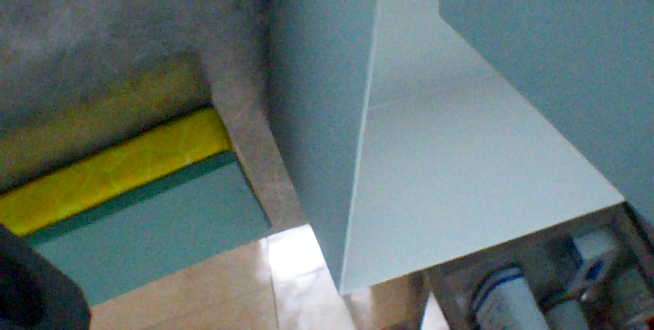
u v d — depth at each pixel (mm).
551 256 2680
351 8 247
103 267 384
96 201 360
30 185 368
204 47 345
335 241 342
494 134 405
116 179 361
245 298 2669
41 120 345
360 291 2918
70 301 65
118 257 382
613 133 134
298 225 482
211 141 361
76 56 324
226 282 2545
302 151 353
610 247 2615
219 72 360
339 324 3081
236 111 384
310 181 354
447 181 392
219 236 397
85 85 338
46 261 69
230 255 2428
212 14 332
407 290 3049
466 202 387
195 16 330
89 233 360
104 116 356
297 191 383
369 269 369
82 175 364
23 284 64
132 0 312
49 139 356
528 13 148
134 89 350
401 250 374
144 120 367
